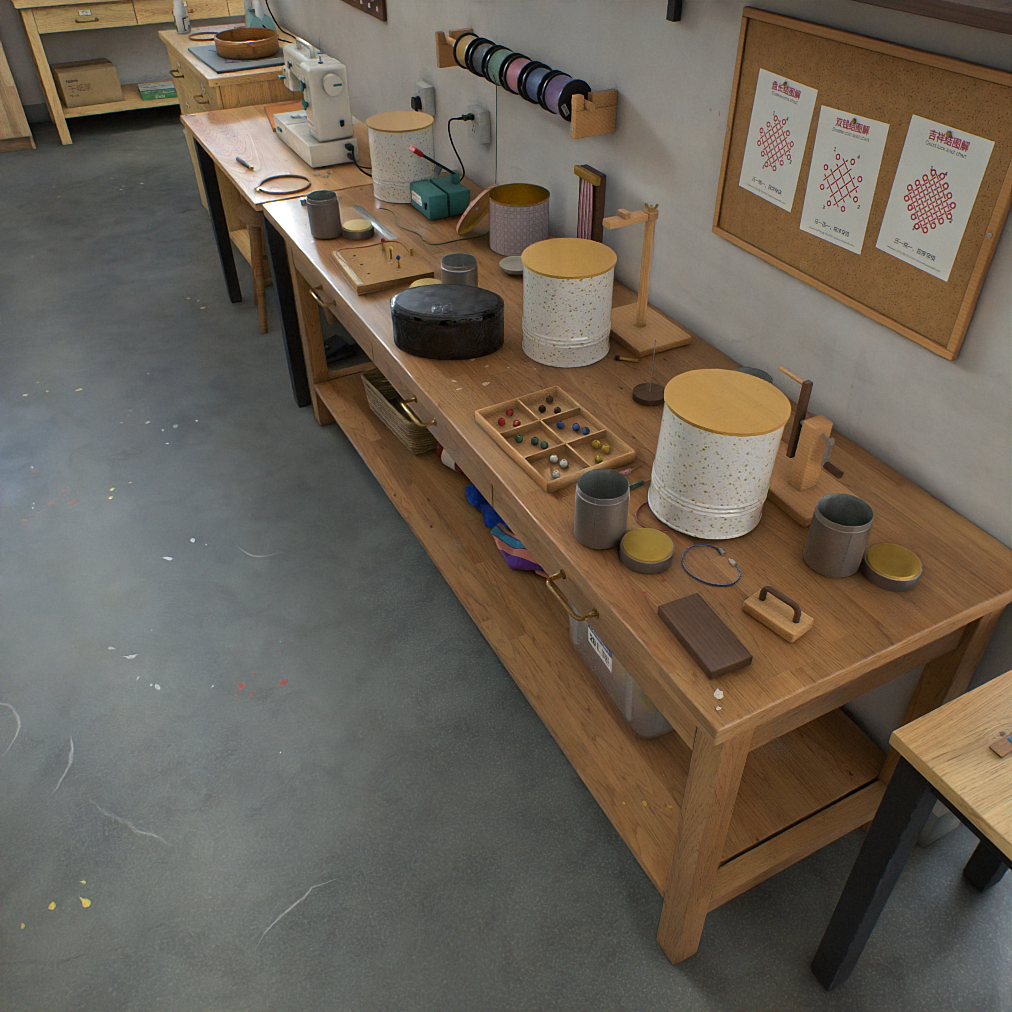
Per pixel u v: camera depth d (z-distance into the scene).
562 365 1.911
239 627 2.367
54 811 1.948
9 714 2.153
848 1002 1.634
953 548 1.453
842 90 1.470
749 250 1.770
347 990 1.655
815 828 1.715
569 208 2.360
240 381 3.349
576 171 2.140
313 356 2.946
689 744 1.361
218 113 3.444
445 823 1.916
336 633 2.347
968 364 1.425
